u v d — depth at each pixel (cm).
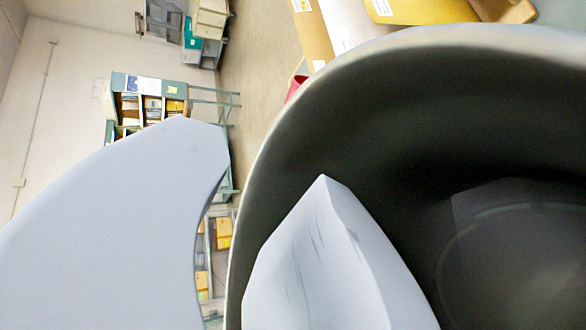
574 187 17.1
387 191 18.6
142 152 5.5
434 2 27.7
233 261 17.4
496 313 20.6
